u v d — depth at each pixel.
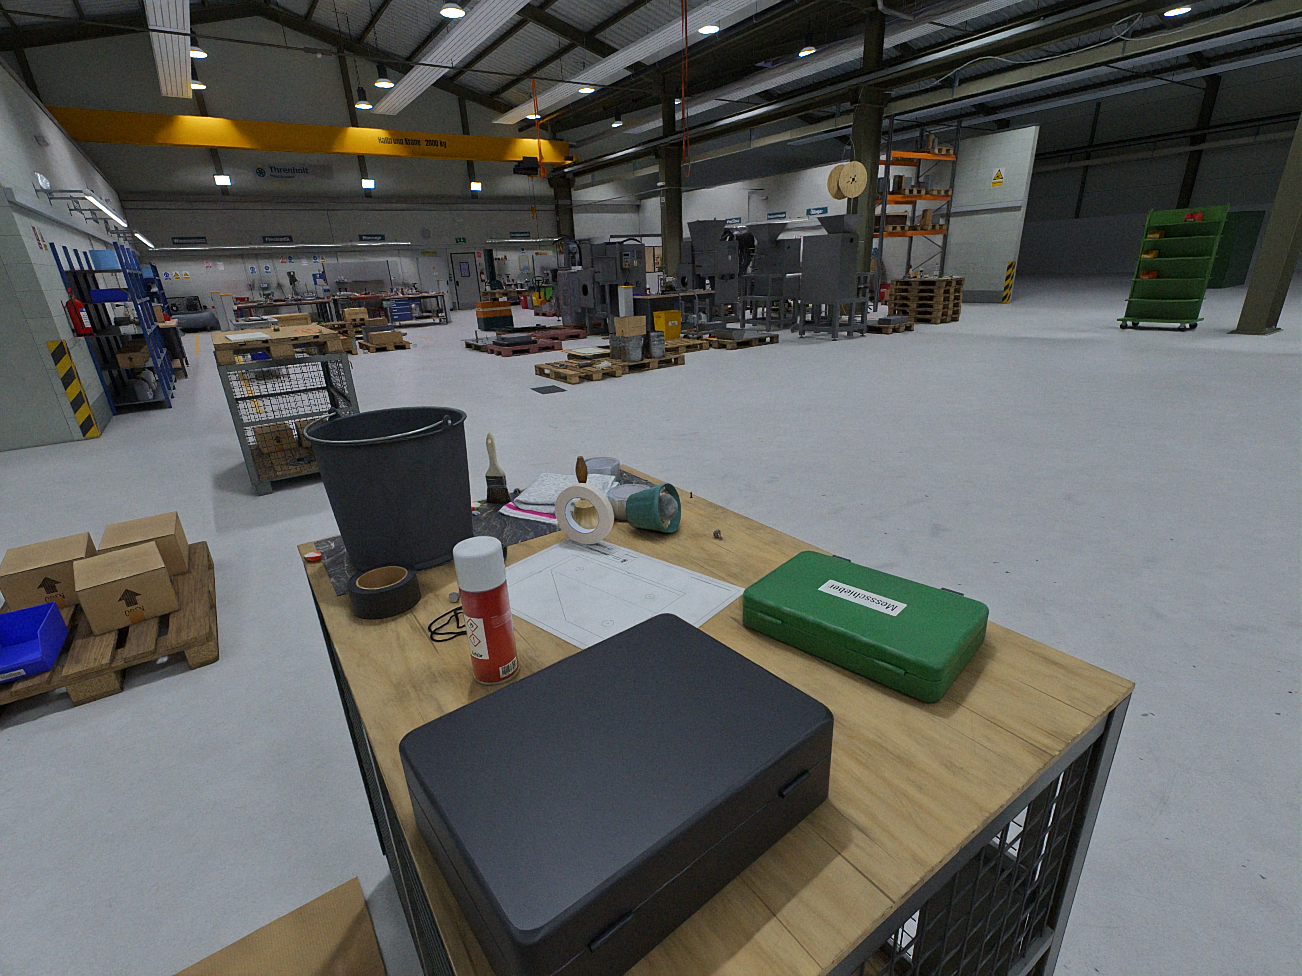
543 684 0.684
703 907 0.555
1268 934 1.449
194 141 17.888
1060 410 5.888
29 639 2.620
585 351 9.763
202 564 3.254
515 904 0.451
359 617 1.049
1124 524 3.508
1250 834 1.686
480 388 8.430
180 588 3.011
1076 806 0.832
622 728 0.614
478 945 0.533
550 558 1.223
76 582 2.636
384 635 0.994
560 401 7.384
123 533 3.127
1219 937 1.446
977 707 0.776
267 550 3.734
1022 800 0.691
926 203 17.240
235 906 1.627
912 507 3.878
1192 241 9.942
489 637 0.835
